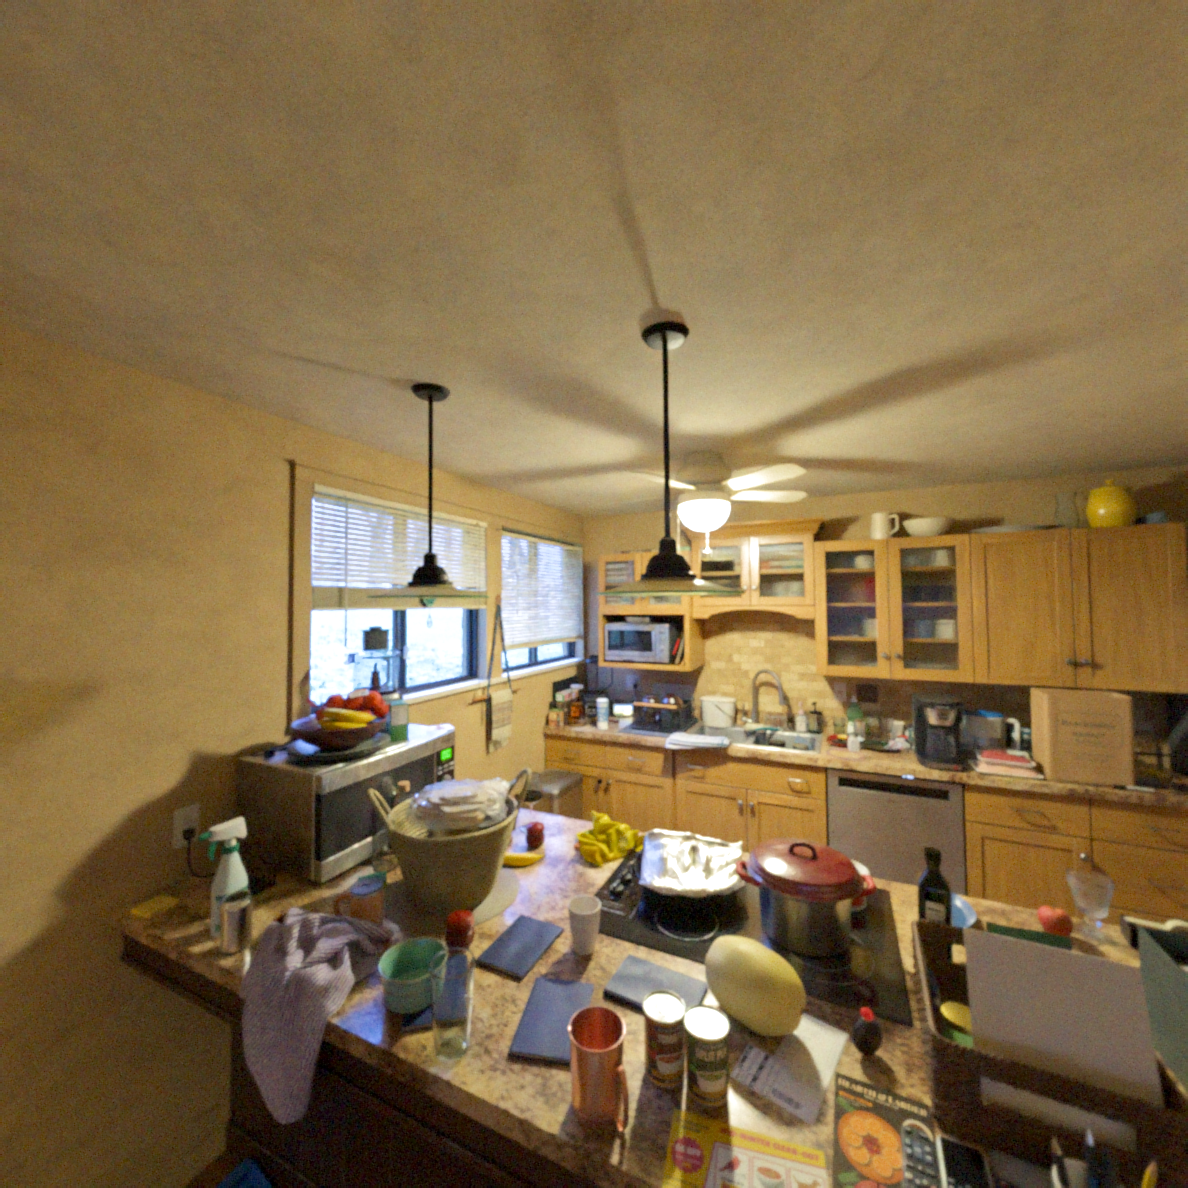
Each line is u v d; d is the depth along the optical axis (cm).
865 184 85.2
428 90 69.1
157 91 69.0
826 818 277.3
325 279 109.0
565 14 60.3
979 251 101.7
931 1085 83.9
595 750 335.1
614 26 61.6
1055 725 237.8
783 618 344.8
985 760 249.1
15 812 125.7
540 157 79.6
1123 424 202.5
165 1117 152.0
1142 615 244.1
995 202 89.2
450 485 270.8
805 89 69.3
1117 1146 73.5
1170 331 132.5
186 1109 156.8
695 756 306.7
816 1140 79.8
